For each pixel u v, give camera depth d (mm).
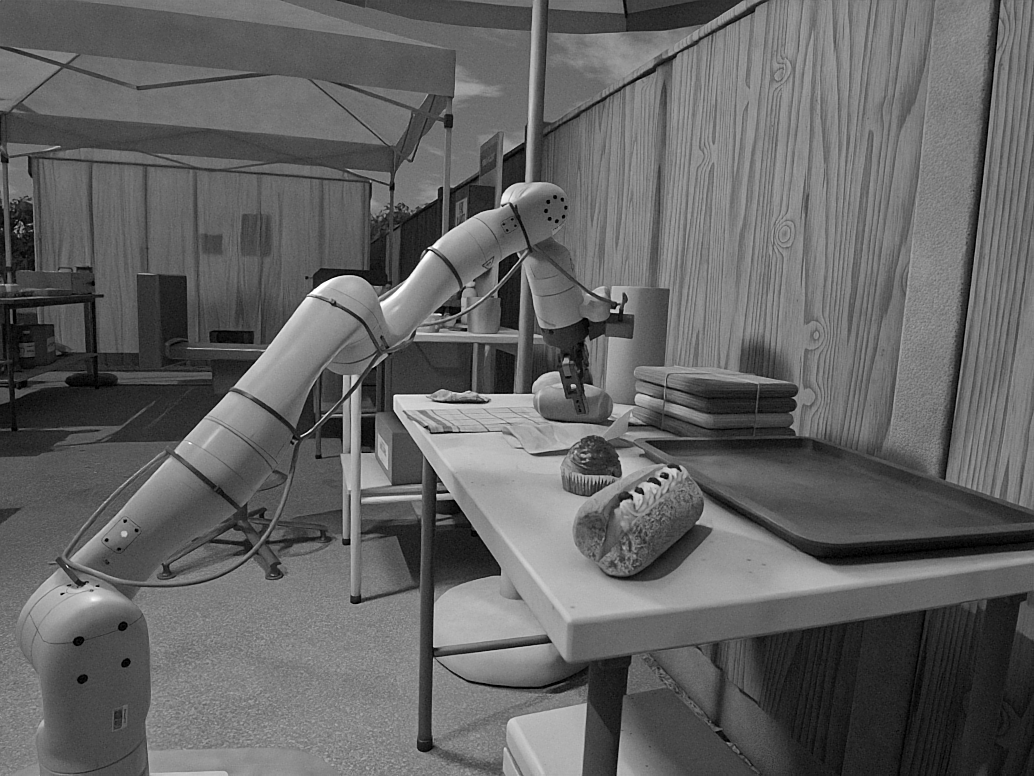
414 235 5477
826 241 1116
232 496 679
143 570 671
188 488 658
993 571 541
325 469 3375
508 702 1516
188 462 661
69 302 4748
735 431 959
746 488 729
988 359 844
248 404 700
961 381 877
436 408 1159
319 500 2886
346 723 1412
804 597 481
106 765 593
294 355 735
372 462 2246
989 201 836
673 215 1587
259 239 6949
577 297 979
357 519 1923
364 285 791
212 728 1368
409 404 1187
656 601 455
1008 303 819
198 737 1337
